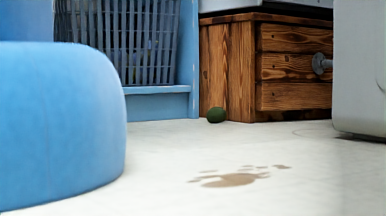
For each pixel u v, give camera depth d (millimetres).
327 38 1362
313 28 1331
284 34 1287
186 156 836
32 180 540
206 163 770
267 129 1191
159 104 1435
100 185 629
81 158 582
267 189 594
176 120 1434
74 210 532
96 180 617
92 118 588
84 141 581
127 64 1392
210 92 1453
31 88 528
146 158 828
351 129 983
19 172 528
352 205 510
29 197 543
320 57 1356
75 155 573
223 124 1311
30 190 541
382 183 604
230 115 1386
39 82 537
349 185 600
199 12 1454
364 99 930
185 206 532
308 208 506
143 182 652
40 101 536
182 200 557
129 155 861
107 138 626
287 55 1306
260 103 1303
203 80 1475
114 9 1307
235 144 957
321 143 955
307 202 529
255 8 1291
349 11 920
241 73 1318
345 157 796
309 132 1128
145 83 1405
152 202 553
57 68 556
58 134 554
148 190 609
